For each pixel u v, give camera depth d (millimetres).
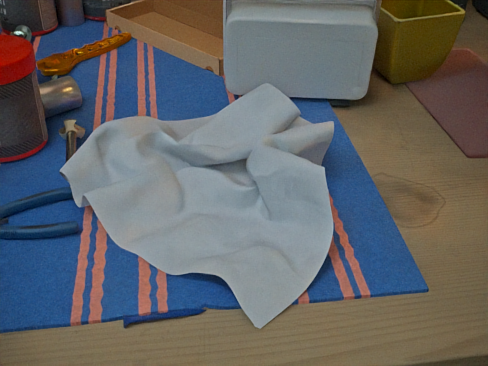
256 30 621
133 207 493
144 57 766
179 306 430
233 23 617
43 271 455
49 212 511
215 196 512
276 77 658
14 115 544
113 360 396
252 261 446
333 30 617
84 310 425
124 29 819
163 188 501
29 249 474
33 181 547
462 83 734
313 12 624
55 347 403
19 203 505
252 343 411
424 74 727
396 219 523
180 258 468
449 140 630
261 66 650
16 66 524
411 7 748
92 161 508
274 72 654
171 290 443
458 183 568
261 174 488
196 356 401
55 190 518
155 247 469
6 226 480
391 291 448
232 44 633
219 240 480
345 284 453
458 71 761
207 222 489
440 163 595
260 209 513
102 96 680
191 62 751
